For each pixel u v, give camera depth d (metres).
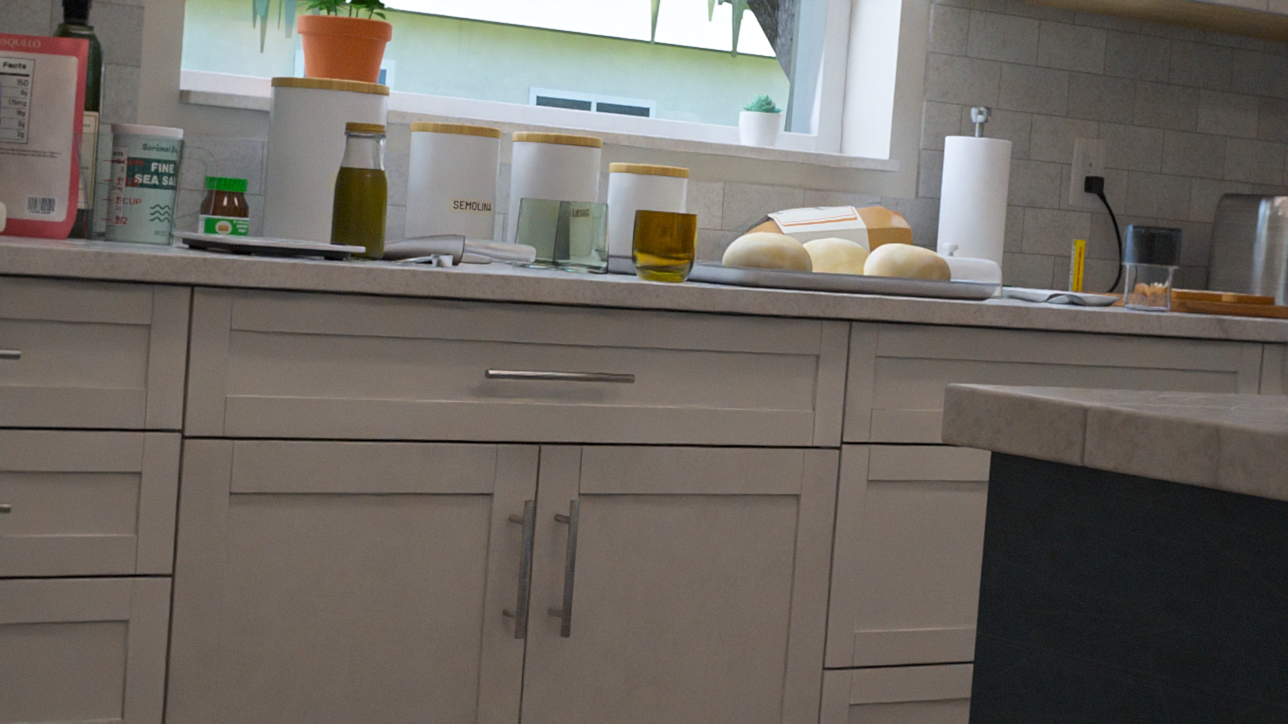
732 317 3.133
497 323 2.943
